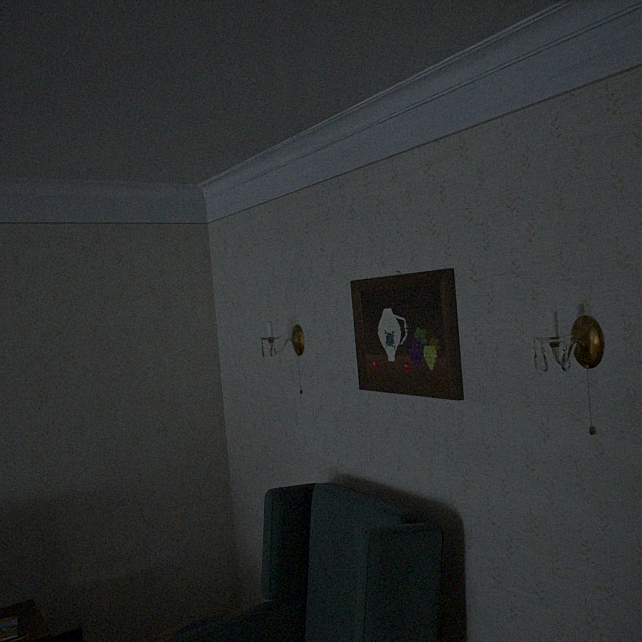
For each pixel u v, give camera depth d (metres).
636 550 1.668
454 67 1.993
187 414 3.600
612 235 1.649
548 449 1.869
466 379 2.116
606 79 1.627
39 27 1.541
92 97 2.053
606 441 1.712
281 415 3.170
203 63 1.848
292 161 2.880
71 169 2.993
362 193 2.489
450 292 2.108
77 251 3.281
